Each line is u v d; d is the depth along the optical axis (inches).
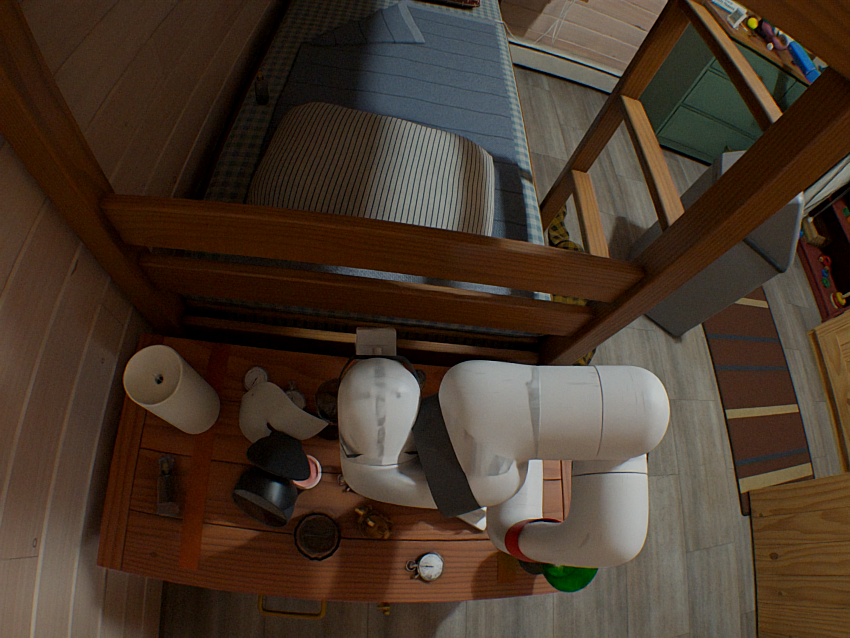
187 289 30.01
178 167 37.53
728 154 50.59
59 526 21.50
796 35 10.70
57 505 21.52
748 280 50.60
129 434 27.61
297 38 50.94
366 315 38.87
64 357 22.79
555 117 86.42
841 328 68.56
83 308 24.72
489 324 34.43
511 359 41.85
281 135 37.62
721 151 87.75
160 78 30.05
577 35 84.02
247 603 39.75
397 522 29.53
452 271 27.22
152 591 35.34
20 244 17.66
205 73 39.11
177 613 37.33
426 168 38.21
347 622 41.19
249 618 39.08
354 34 52.41
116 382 30.04
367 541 28.52
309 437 29.07
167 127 33.46
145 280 28.13
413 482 13.19
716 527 54.39
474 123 49.19
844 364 66.88
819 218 90.40
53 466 21.41
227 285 29.39
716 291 55.39
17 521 17.42
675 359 65.77
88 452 25.77
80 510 24.22
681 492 55.80
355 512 29.23
